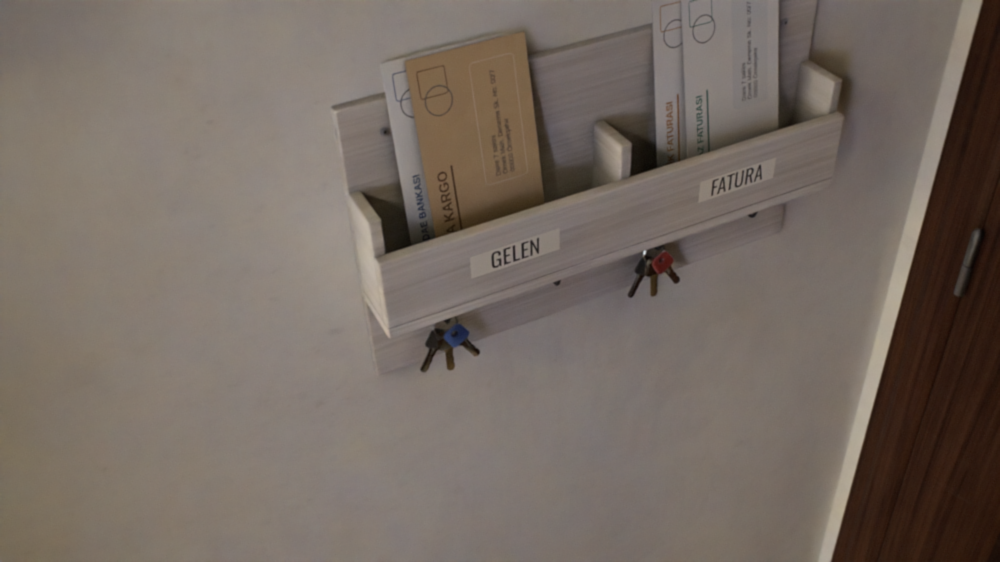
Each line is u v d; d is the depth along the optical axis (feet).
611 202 3.054
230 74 2.545
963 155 3.805
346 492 3.608
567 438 4.022
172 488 3.224
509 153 2.954
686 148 3.266
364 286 3.040
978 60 3.624
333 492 3.577
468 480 3.885
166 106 2.516
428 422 3.599
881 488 4.901
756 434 4.657
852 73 3.590
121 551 3.275
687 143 3.230
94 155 2.502
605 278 3.541
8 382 2.745
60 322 2.715
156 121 2.526
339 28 2.609
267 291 2.966
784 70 3.371
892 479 4.801
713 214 3.296
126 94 2.454
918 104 3.855
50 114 2.398
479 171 2.934
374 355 3.249
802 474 5.070
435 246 2.840
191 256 2.785
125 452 3.059
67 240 2.594
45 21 2.278
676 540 4.865
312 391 3.265
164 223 2.692
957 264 3.998
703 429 4.432
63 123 2.423
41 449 2.915
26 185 2.466
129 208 2.623
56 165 2.473
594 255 3.149
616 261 3.518
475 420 3.708
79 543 3.176
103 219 2.607
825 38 3.432
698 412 4.341
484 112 2.867
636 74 3.092
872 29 3.511
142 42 2.402
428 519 3.907
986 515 4.275
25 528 3.047
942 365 4.236
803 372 4.544
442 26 2.742
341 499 3.616
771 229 3.809
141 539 3.286
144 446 3.079
